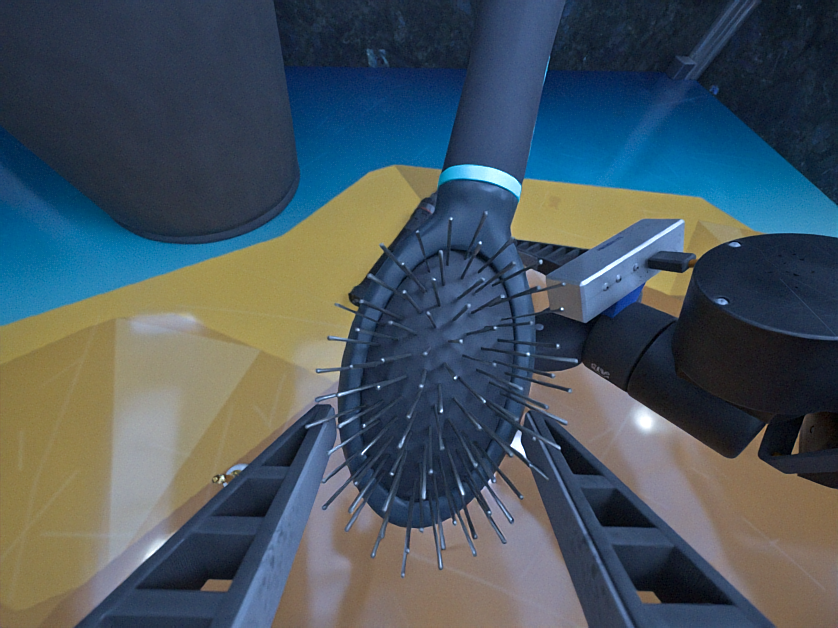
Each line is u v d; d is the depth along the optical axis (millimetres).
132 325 329
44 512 251
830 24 591
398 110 571
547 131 605
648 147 627
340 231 424
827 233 572
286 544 61
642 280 179
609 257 171
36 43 195
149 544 250
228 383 315
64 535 246
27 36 192
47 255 352
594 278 159
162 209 327
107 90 225
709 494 327
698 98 761
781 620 284
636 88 741
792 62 644
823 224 583
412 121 561
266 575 53
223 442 290
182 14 217
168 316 338
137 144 263
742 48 713
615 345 186
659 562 59
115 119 242
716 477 336
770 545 312
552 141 591
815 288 108
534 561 279
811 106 630
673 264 165
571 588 274
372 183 475
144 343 322
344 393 70
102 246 366
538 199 508
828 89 606
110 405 292
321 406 92
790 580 300
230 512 65
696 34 741
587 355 202
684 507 318
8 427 274
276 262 388
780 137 679
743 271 122
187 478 274
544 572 277
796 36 633
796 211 591
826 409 119
